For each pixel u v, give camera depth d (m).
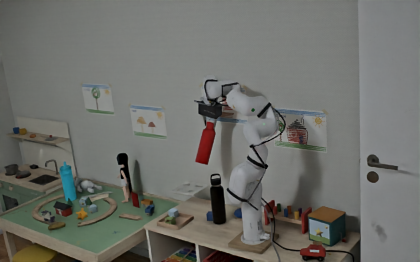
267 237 2.376
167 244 2.885
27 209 3.245
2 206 3.966
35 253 3.074
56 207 3.100
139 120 3.175
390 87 1.952
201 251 2.563
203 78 2.772
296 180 2.594
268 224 2.615
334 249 2.310
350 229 2.483
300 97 2.444
